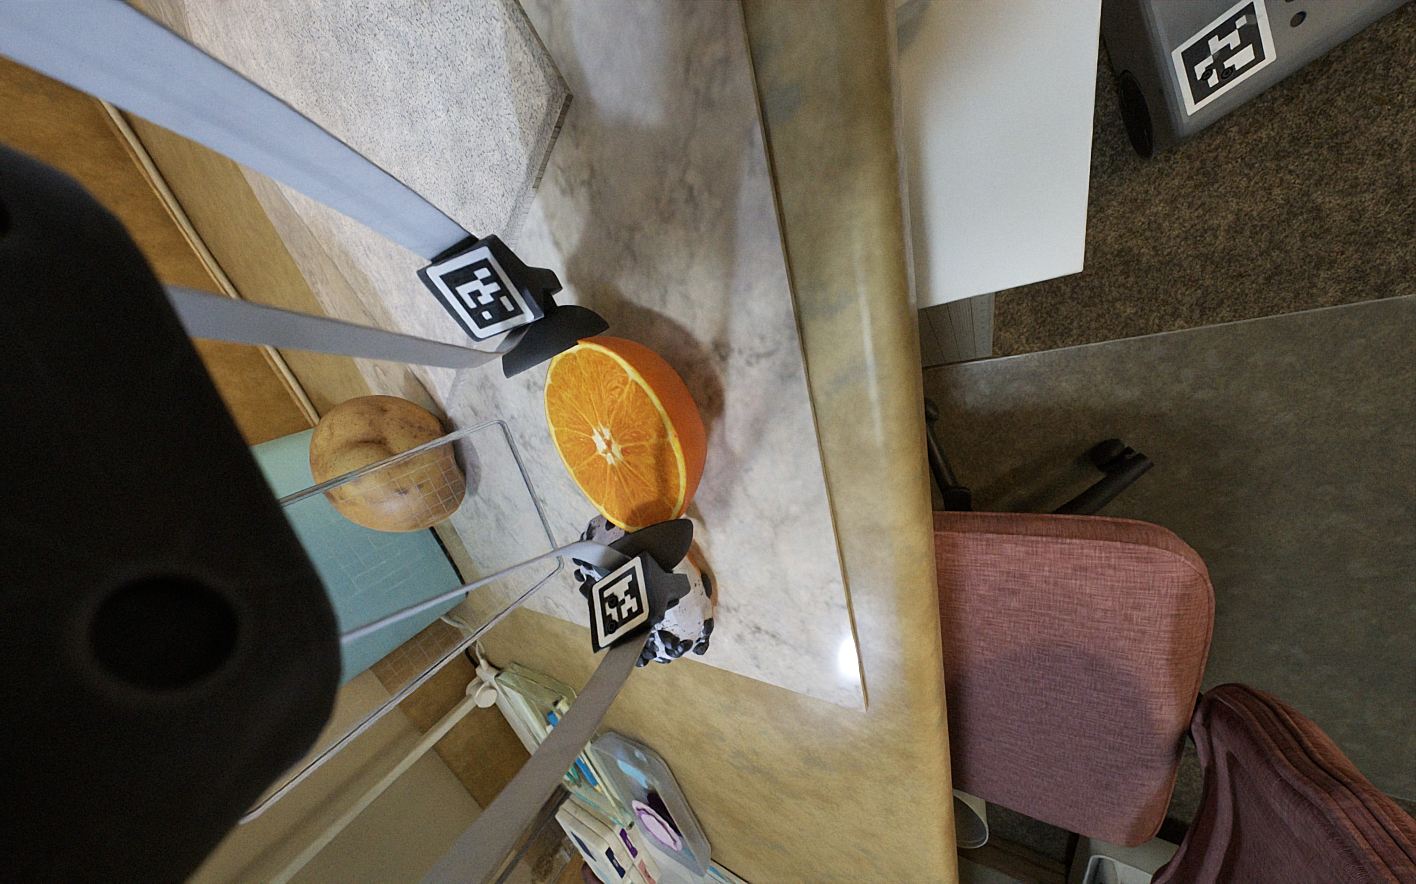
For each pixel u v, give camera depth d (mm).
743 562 182
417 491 237
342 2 151
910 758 190
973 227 185
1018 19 152
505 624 414
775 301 122
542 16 119
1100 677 437
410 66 148
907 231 115
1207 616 379
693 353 145
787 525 159
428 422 248
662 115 114
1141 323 599
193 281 358
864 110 96
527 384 204
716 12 98
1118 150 538
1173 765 458
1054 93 156
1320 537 605
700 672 254
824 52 94
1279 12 356
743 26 97
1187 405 614
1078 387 669
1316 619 649
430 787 521
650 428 127
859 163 100
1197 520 669
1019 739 529
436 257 96
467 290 101
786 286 118
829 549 154
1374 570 593
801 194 109
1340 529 591
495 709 572
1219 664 746
